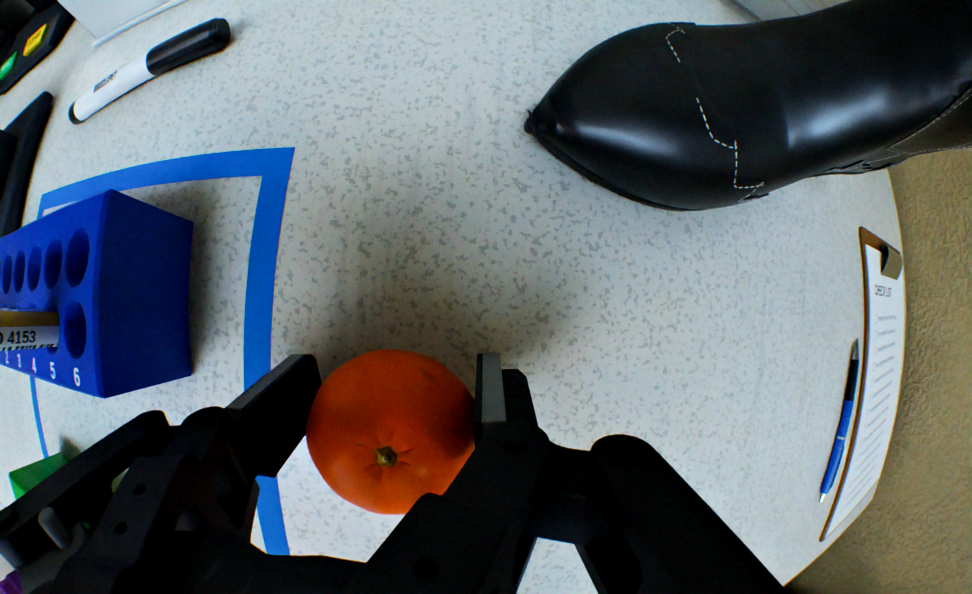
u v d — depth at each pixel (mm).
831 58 57
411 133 115
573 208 124
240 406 65
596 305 124
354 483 75
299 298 108
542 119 105
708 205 113
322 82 110
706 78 88
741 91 86
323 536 106
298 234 109
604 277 125
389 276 113
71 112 69
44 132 71
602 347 124
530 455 51
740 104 87
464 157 118
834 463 148
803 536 154
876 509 191
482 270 118
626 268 126
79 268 55
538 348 120
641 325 127
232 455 58
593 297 124
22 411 67
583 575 122
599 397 124
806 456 149
